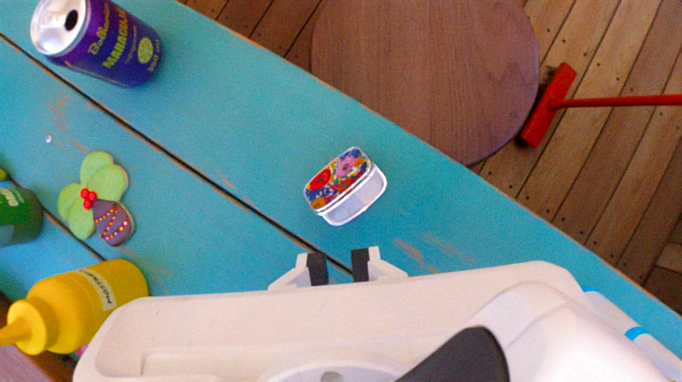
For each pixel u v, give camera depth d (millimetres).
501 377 53
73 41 268
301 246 380
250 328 159
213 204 386
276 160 379
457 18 567
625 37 1225
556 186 1266
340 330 153
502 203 362
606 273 354
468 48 567
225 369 142
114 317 166
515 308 60
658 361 221
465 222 366
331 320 159
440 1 568
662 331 350
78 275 317
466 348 62
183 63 385
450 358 64
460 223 366
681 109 1212
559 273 167
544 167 1269
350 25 580
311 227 378
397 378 72
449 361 63
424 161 368
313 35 584
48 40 272
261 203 382
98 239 399
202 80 384
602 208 1253
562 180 1264
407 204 370
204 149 385
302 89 375
